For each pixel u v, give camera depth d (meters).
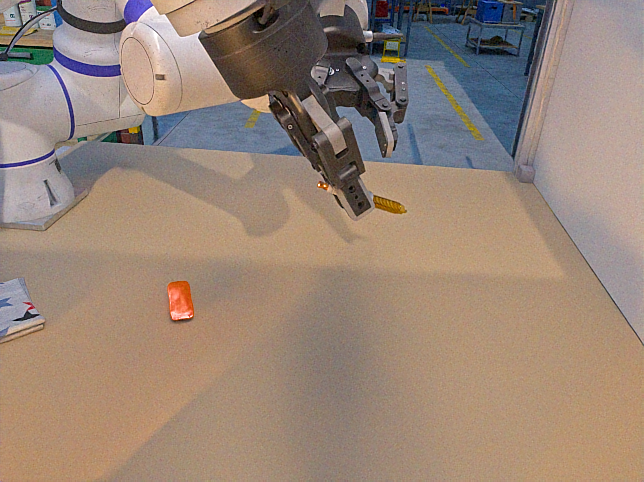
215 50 0.325
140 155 1.466
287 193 1.283
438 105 5.039
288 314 0.860
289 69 0.326
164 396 0.694
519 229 1.166
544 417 0.690
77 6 0.977
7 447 0.614
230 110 4.576
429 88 5.661
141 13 0.582
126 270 0.954
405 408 0.693
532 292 0.948
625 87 0.956
